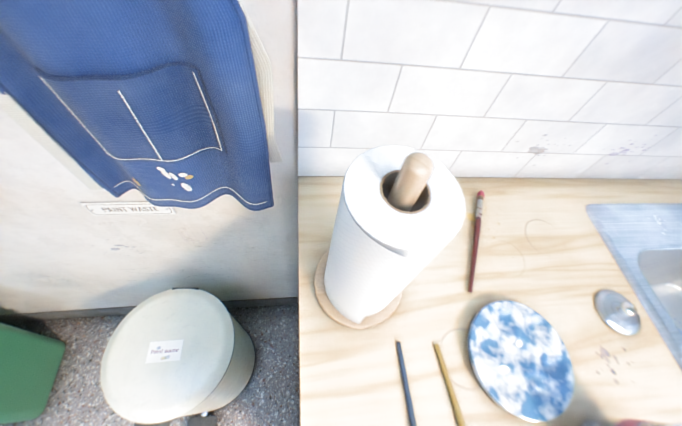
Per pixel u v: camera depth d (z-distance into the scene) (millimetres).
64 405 1000
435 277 458
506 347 401
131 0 221
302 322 397
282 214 645
